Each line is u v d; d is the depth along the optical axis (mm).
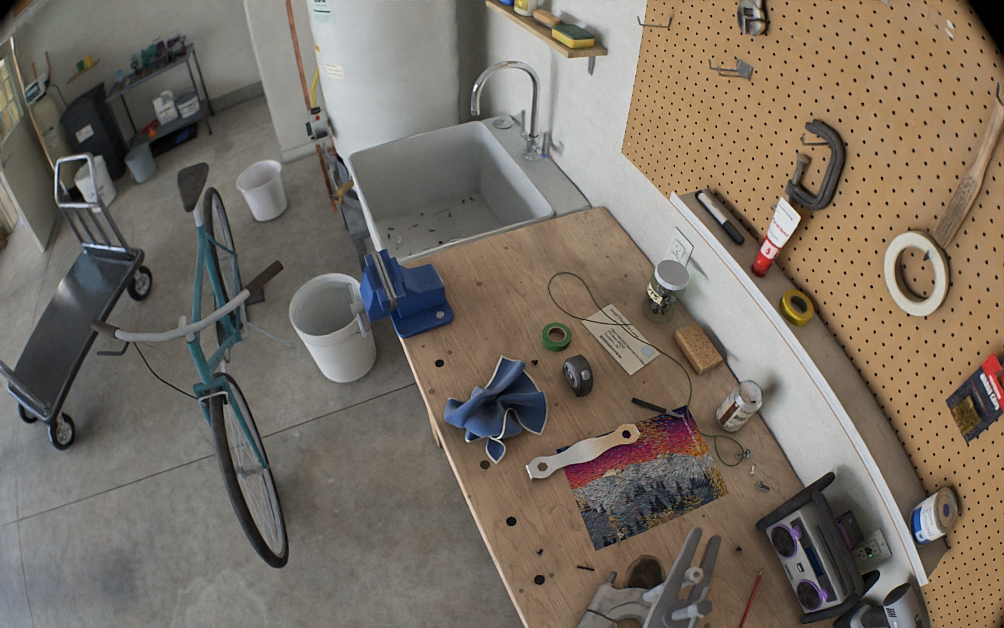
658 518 856
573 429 963
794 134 621
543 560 819
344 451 1873
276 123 2695
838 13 417
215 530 1653
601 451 920
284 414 1955
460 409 933
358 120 1610
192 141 3245
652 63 868
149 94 2981
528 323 1103
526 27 1103
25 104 2106
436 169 1735
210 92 3310
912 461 547
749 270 764
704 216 835
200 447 1850
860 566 707
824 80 513
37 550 1424
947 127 336
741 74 665
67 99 2457
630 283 1172
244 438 1886
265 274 1167
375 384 2042
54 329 1844
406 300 1003
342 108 1589
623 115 1083
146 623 1373
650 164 1028
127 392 1982
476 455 933
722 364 1044
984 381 359
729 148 779
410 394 2018
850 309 635
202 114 3119
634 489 890
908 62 349
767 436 942
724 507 861
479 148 1725
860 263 587
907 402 548
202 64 3063
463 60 1901
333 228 2569
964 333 412
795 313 690
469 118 2105
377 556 1645
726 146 784
